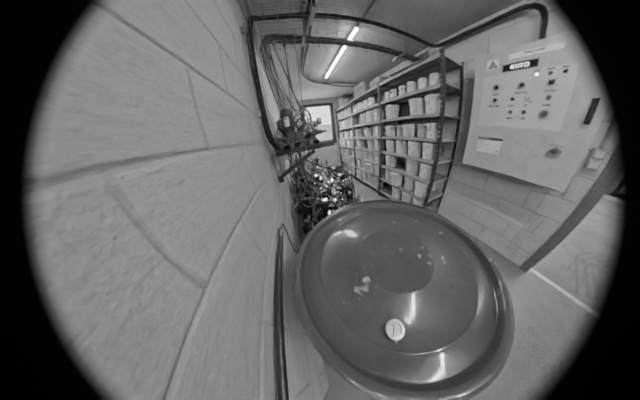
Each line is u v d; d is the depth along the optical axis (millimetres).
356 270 283
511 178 546
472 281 164
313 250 367
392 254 305
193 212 146
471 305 127
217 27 181
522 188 467
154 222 81
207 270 139
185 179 139
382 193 2141
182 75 116
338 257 331
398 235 366
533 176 325
